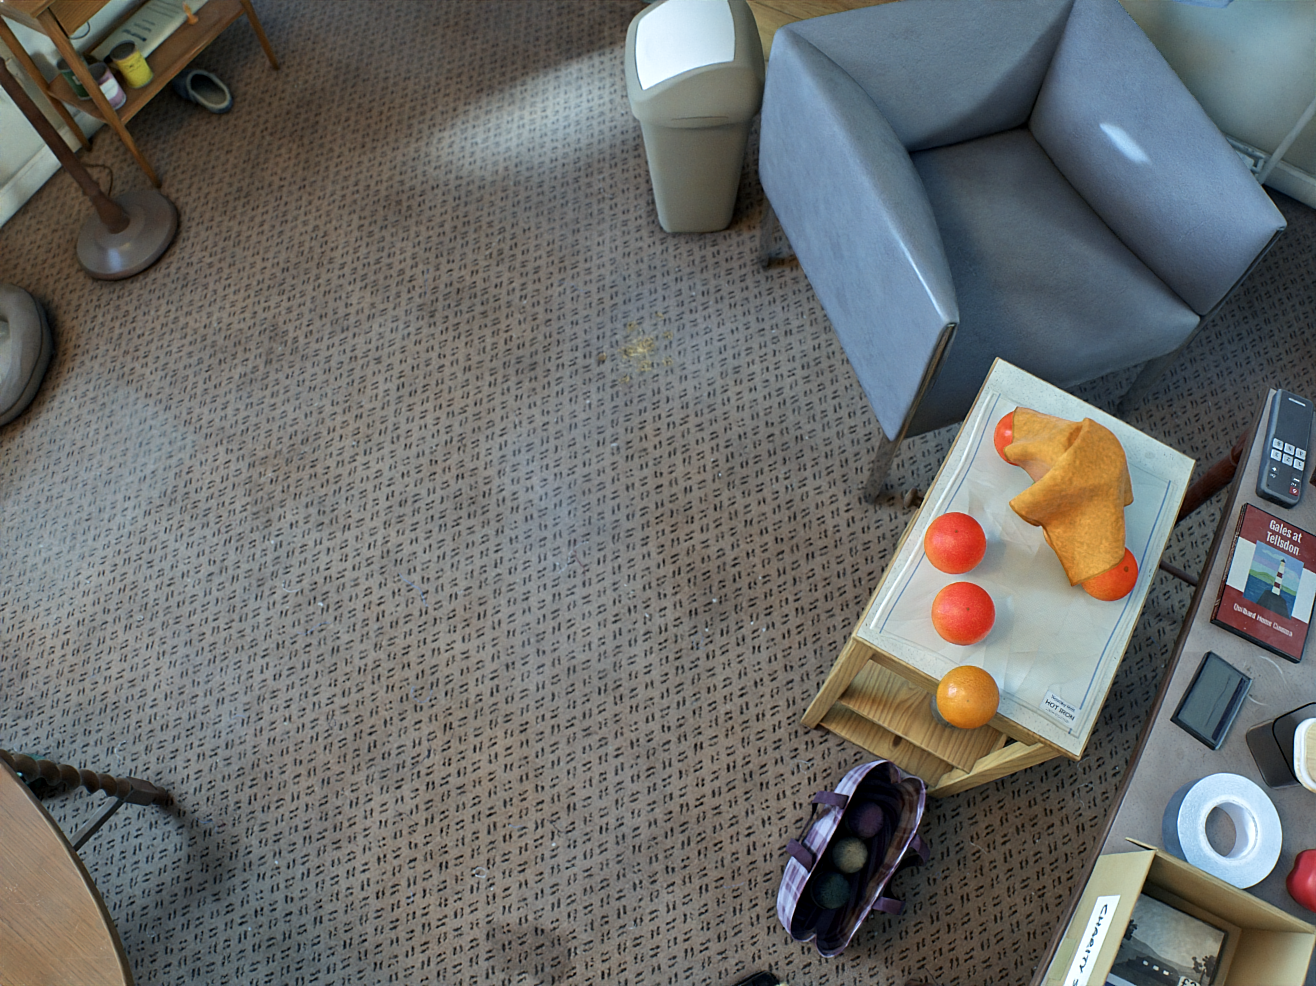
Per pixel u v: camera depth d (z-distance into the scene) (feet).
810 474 6.824
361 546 6.707
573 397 7.139
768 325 7.342
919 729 5.063
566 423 7.052
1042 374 5.598
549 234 7.769
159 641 6.452
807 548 6.598
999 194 5.772
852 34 5.442
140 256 7.722
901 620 3.970
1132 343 5.639
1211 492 4.997
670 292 7.494
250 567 6.665
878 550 6.573
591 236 7.745
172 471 7.003
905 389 5.282
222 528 6.796
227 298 7.644
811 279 6.231
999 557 4.067
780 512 6.713
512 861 5.806
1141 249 5.599
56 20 6.498
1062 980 3.221
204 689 6.303
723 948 5.551
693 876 5.738
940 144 5.978
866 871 5.702
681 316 7.399
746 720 6.131
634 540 6.664
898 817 5.798
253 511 6.844
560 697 6.232
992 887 5.625
